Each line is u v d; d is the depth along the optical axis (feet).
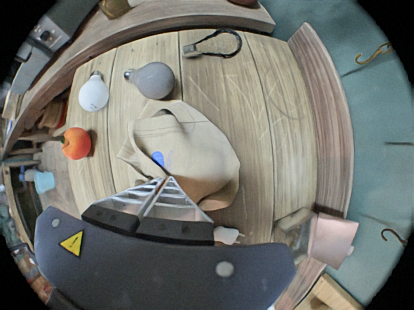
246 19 0.631
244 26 0.724
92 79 0.435
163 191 0.306
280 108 0.667
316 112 0.648
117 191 0.623
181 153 0.414
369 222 0.245
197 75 0.621
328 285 0.317
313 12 0.245
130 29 0.571
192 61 0.612
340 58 0.311
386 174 0.179
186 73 0.615
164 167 0.425
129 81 0.539
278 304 0.836
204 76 0.624
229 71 0.632
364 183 0.340
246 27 0.735
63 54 0.453
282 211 0.709
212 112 0.640
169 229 0.173
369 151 0.304
